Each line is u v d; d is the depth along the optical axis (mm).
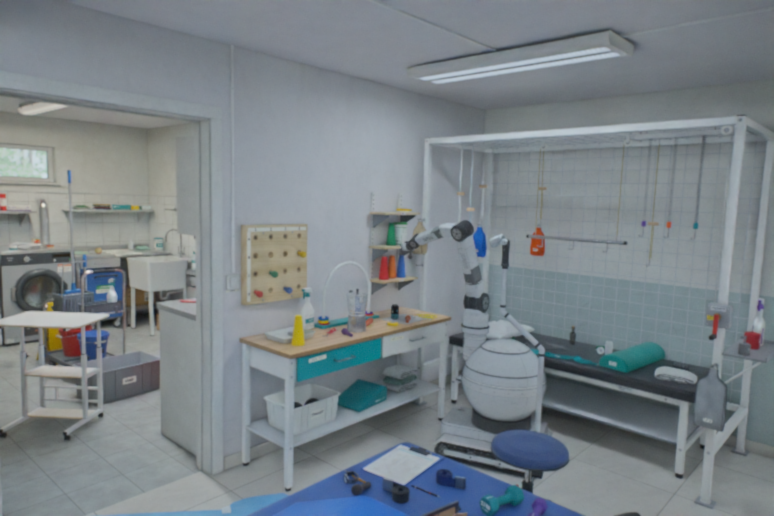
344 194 3895
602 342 4491
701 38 2811
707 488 3143
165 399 3785
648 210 4128
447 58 3295
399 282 4374
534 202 4812
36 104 5285
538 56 2924
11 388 4678
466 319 3619
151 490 3132
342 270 3950
